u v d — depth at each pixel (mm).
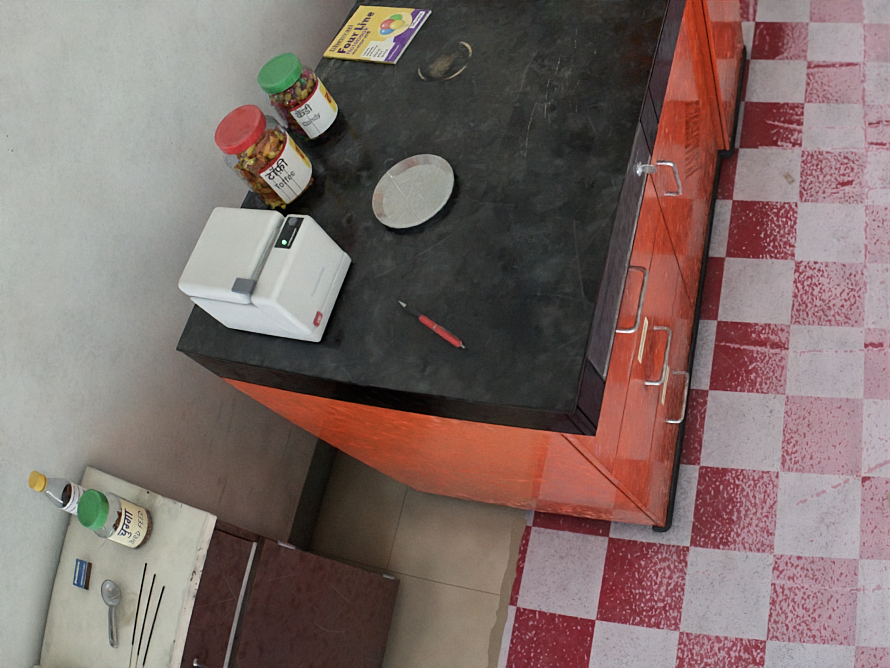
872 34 2581
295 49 1623
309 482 1660
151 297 1190
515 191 1098
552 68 1253
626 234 1118
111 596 831
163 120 1220
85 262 1027
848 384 1832
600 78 1228
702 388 1854
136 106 1146
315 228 947
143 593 845
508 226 1060
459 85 1248
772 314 1965
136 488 952
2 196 842
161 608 834
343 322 979
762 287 2017
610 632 1506
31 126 901
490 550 1628
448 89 1245
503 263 1023
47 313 932
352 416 1101
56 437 921
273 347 959
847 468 1704
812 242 2091
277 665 1043
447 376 922
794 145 2305
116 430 1069
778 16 2671
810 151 2287
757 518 1648
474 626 1517
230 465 1381
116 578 855
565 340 945
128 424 1101
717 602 1537
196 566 886
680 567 1589
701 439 1773
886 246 2065
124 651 782
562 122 1175
